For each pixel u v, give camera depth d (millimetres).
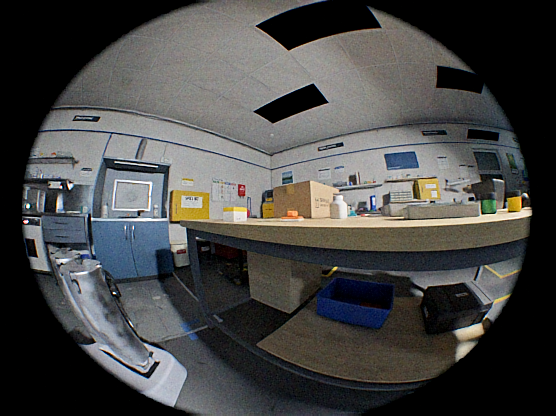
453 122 1004
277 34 509
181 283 1278
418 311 411
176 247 1763
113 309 159
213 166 2620
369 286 724
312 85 1390
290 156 3571
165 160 1460
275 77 1264
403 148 1960
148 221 1249
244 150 3240
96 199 841
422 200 1644
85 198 882
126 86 659
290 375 285
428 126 1509
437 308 260
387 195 2228
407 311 458
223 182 2784
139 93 936
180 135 2042
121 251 954
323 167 3031
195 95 1423
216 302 1015
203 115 1976
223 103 1746
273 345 417
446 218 179
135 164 1225
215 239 498
